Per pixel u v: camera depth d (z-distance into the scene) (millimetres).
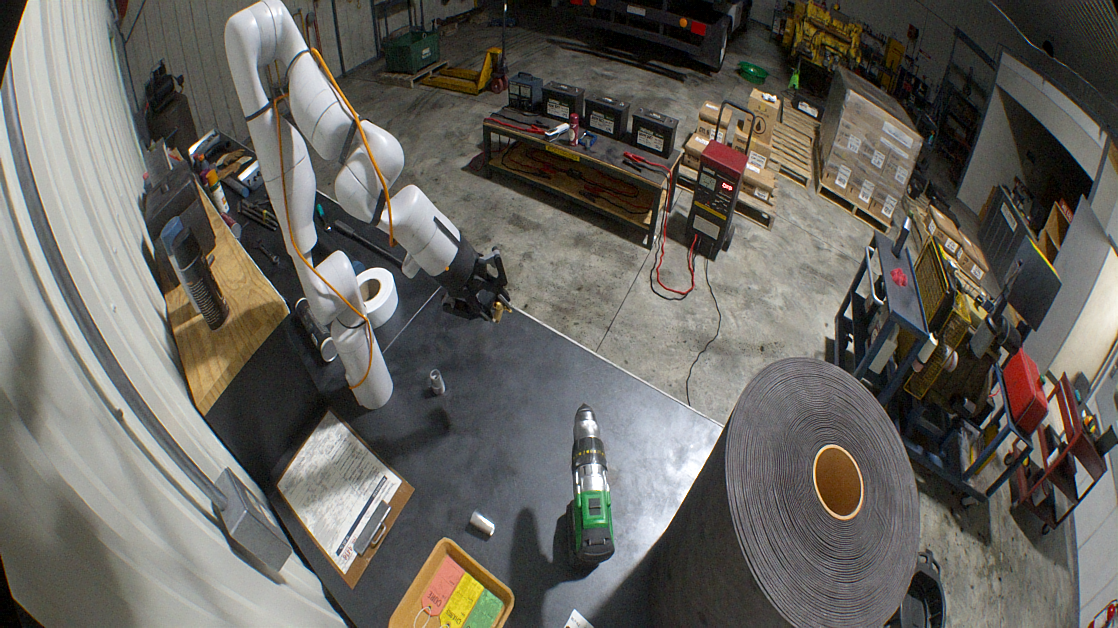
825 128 3857
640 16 4772
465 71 4994
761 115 3192
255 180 1503
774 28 8731
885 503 341
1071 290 1497
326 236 1151
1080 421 741
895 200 3104
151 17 1947
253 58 373
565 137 2873
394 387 890
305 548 633
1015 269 1206
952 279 1264
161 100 2305
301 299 972
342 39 5255
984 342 1143
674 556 520
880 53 8751
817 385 445
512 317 1039
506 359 958
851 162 3257
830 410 422
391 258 1146
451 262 578
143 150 1505
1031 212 2450
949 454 1590
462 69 5058
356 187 435
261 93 409
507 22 7000
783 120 4571
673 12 4901
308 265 572
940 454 1576
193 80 3040
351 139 427
